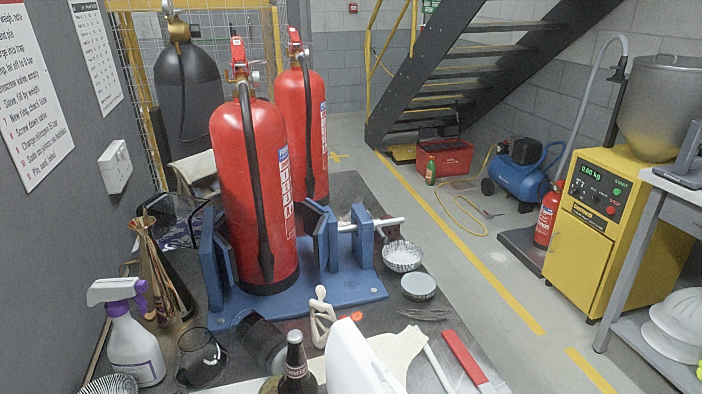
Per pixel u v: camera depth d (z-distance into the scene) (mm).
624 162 1723
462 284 2220
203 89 1374
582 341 1854
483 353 768
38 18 715
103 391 683
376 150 4076
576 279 1937
